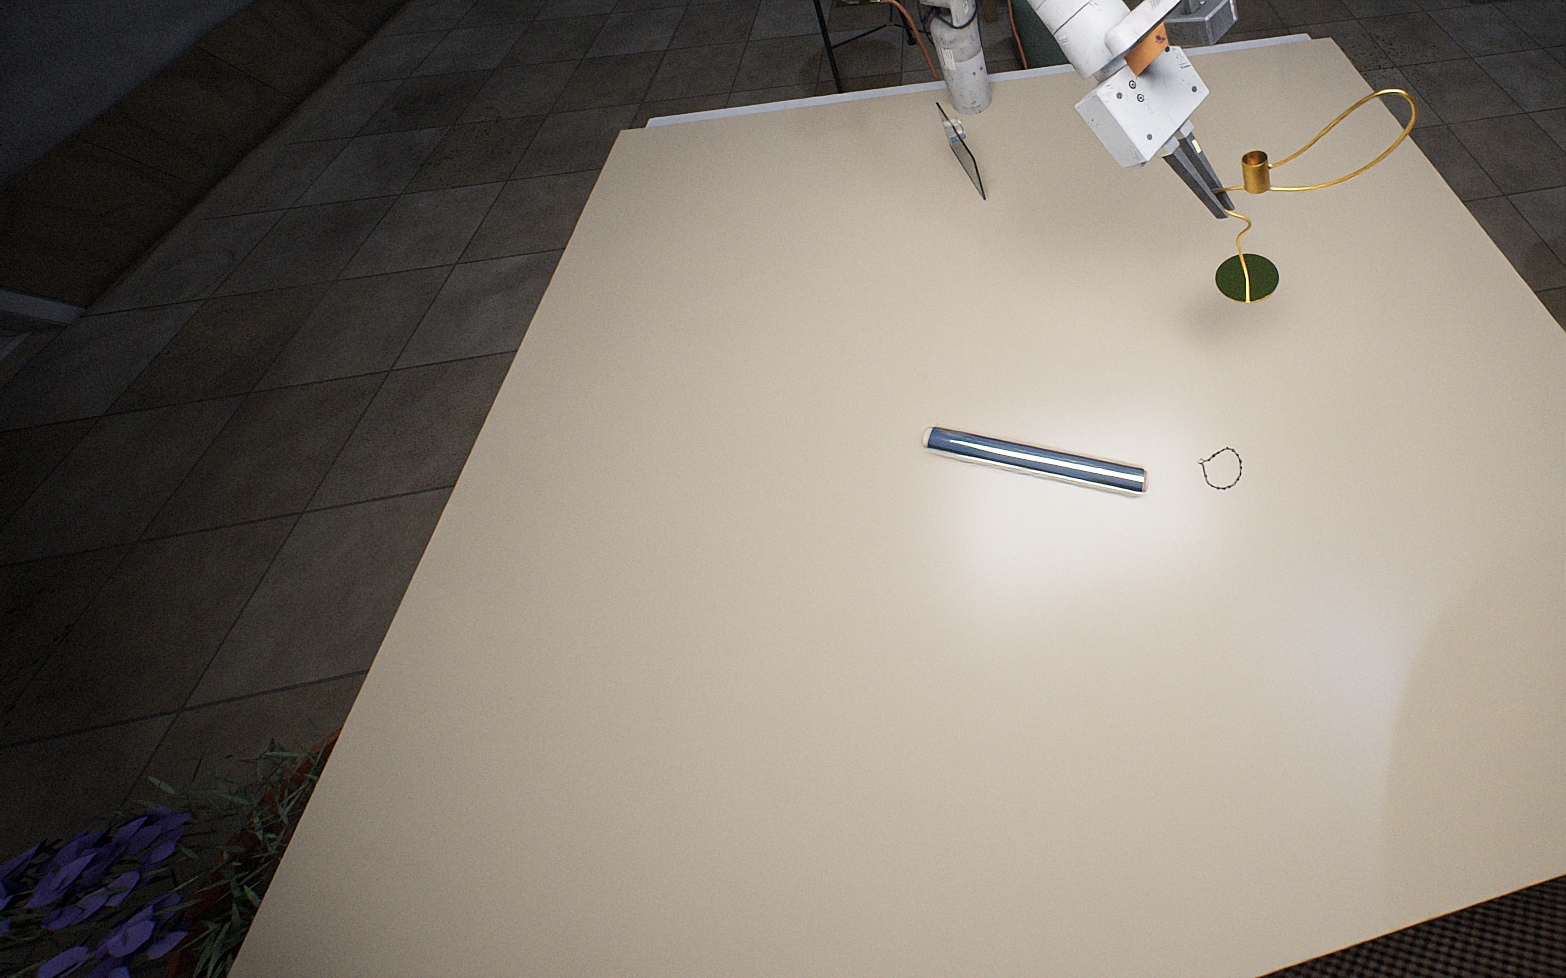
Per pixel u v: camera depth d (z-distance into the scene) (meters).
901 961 0.448
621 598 0.599
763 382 0.746
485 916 0.464
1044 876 0.475
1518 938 0.606
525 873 0.479
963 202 0.936
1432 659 0.562
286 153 2.064
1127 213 0.919
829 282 0.841
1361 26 2.510
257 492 1.349
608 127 2.138
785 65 2.367
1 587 1.233
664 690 0.552
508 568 0.617
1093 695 0.547
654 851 0.486
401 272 1.737
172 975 0.702
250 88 2.096
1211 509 0.647
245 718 1.096
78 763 1.058
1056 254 0.870
